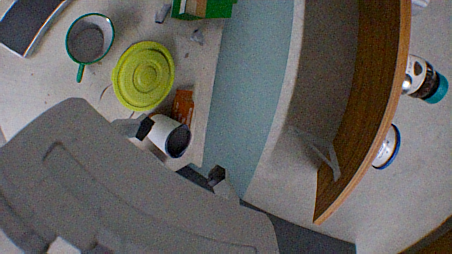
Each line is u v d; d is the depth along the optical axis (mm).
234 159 498
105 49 154
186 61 396
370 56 123
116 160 61
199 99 502
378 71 100
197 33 336
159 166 81
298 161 364
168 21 280
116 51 214
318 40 248
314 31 245
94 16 97
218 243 63
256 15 319
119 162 61
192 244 54
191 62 413
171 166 514
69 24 96
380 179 190
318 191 238
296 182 378
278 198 427
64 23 87
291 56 308
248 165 469
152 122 119
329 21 207
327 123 293
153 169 76
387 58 73
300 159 359
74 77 154
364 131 131
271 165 420
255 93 397
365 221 212
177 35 326
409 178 113
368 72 135
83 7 100
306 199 363
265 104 388
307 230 357
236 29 369
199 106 510
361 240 209
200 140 549
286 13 268
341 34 201
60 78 126
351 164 143
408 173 118
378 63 98
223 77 443
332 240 281
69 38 85
